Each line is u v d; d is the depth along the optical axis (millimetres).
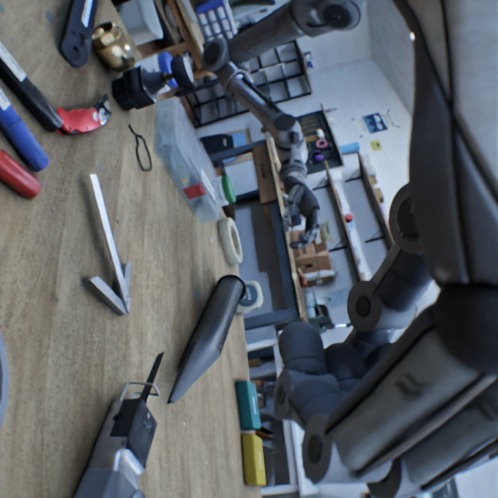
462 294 52
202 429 566
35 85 355
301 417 95
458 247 50
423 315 60
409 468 82
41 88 365
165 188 676
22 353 269
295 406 101
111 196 476
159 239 597
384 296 127
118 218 482
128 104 559
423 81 59
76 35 414
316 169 3843
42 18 381
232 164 4275
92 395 340
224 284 779
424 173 55
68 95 417
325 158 3800
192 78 548
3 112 282
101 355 373
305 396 101
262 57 4572
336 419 77
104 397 357
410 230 114
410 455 82
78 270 373
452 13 53
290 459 1986
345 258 3268
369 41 4432
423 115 57
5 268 274
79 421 310
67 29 406
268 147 3256
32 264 307
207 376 649
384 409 67
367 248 3253
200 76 1879
